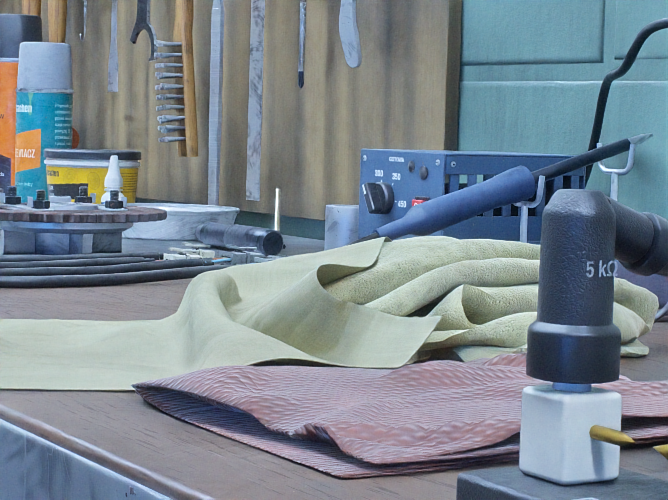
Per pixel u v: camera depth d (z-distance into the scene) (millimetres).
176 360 696
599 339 432
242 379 562
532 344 438
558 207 434
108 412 581
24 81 1855
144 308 904
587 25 1292
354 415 523
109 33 2018
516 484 435
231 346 644
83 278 1008
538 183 1128
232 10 1749
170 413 575
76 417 569
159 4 1899
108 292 982
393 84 1492
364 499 457
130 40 1853
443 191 1175
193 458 506
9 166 1931
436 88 1435
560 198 436
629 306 789
